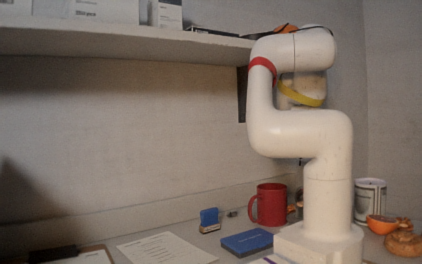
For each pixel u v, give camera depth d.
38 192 0.622
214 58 0.772
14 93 0.592
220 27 0.893
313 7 1.144
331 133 0.444
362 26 1.358
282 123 0.462
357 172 1.339
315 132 0.448
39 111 0.623
